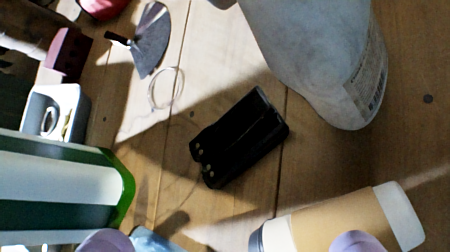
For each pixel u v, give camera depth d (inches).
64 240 11.95
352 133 9.27
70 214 11.66
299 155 10.08
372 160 8.76
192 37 14.22
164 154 13.60
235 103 11.16
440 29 8.37
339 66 5.38
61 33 18.41
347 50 5.27
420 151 8.06
